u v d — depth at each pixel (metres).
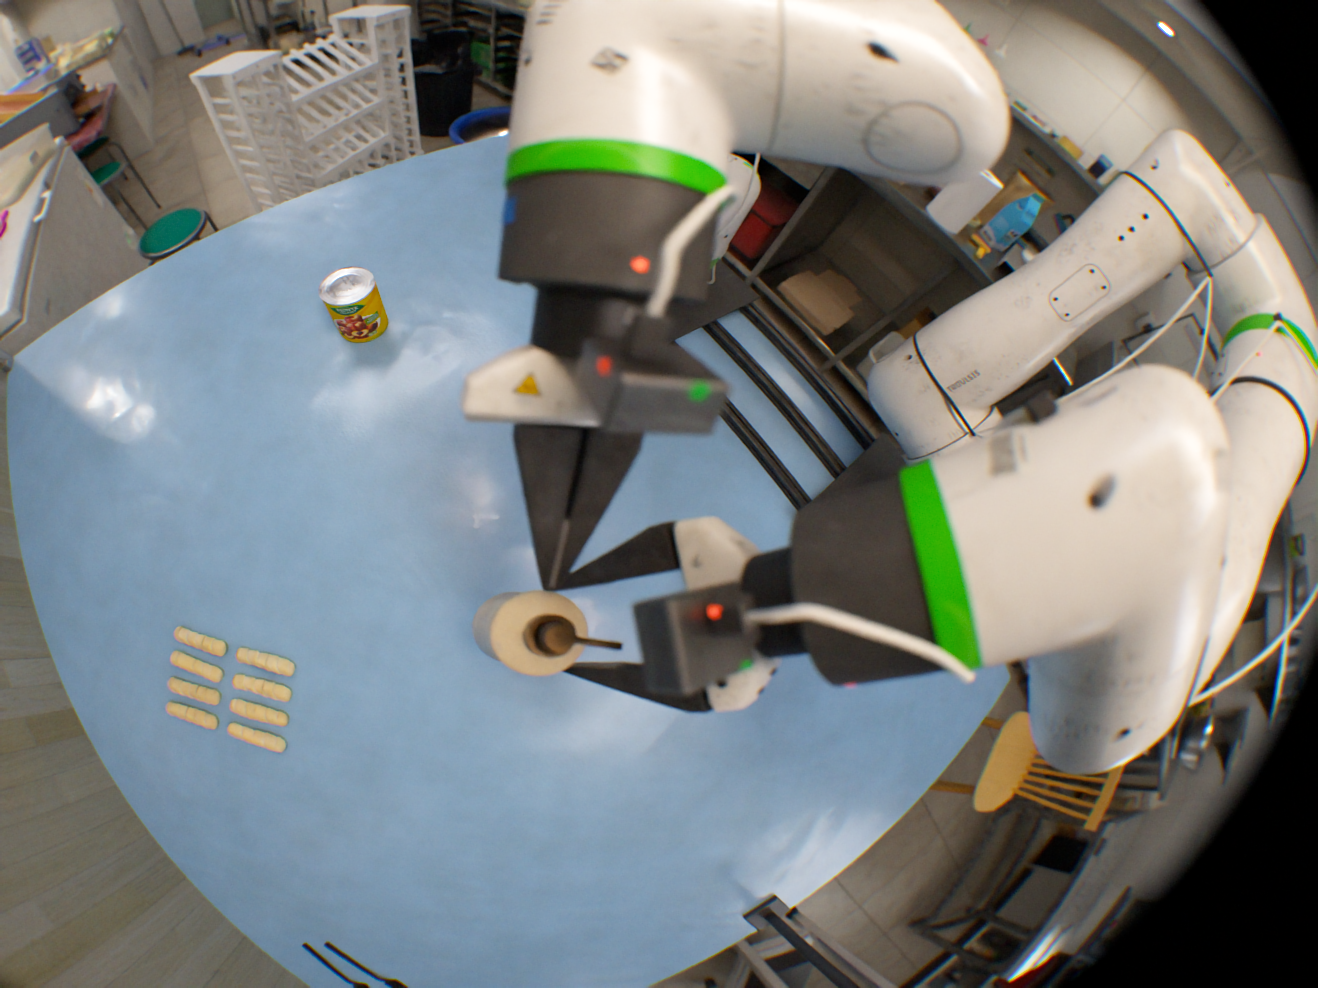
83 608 0.438
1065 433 0.085
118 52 1.715
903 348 0.396
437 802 0.392
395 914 0.304
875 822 0.357
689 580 0.222
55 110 1.050
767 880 0.329
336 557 0.510
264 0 1.974
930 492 0.124
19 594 0.405
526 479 0.233
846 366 1.545
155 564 0.481
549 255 0.168
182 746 0.382
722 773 0.415
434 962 0.261
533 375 0.207
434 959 0.265
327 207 0.756
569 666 0.288
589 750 0.431
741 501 0.568
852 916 0.674
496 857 0.360
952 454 0.130
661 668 0.147
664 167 0.145
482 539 0.531
